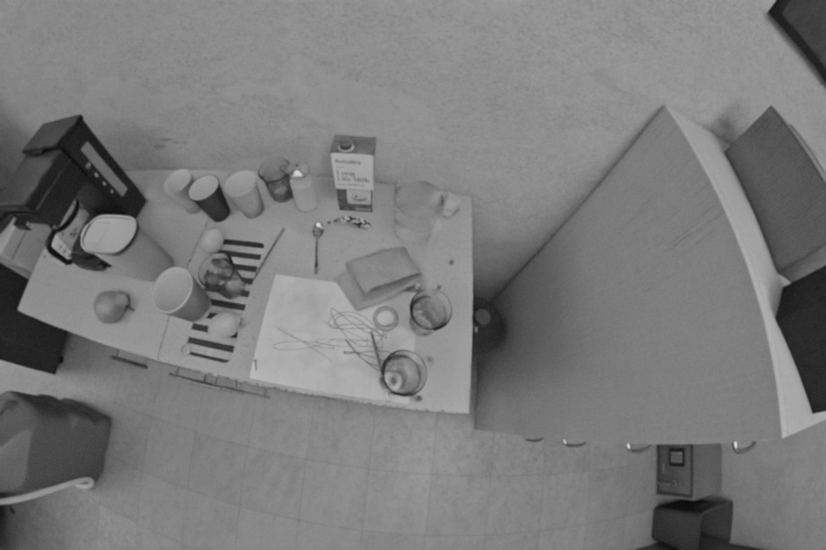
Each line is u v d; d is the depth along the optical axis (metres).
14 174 0.345
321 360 0.589
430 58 0.464
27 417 0.666
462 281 0.689
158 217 0.686
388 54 0.464
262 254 0.670
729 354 0.291
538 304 0.959
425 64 0.476
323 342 0.604
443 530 1.179
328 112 0.594
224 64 0.472
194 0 0.337
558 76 0.450
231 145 0.686
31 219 0.384
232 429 1.269
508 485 1.283
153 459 1.139
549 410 0.780
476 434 1.377
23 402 0.702
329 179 0.776
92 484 0.937
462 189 0.784
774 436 0.190
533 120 0.553
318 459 1.267
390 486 1.248
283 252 0.677
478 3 0.359
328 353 0.596
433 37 0.426
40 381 1.140
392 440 1.336
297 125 0.629
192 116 0.589
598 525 1.197
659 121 0.445
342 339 0.610
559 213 0.811
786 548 0.472
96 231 0.472
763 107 0.323
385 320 0.635
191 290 0.504
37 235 0.647
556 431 0.721
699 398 0.330
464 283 0.688
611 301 0.596
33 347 0.985
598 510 1.233
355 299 0.632
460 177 0.744
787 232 0.263
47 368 1.080
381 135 0.646
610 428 0.522
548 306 0.889
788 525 0.524
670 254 0.433
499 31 0.397
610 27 0.337
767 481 0.750
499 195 0.785
